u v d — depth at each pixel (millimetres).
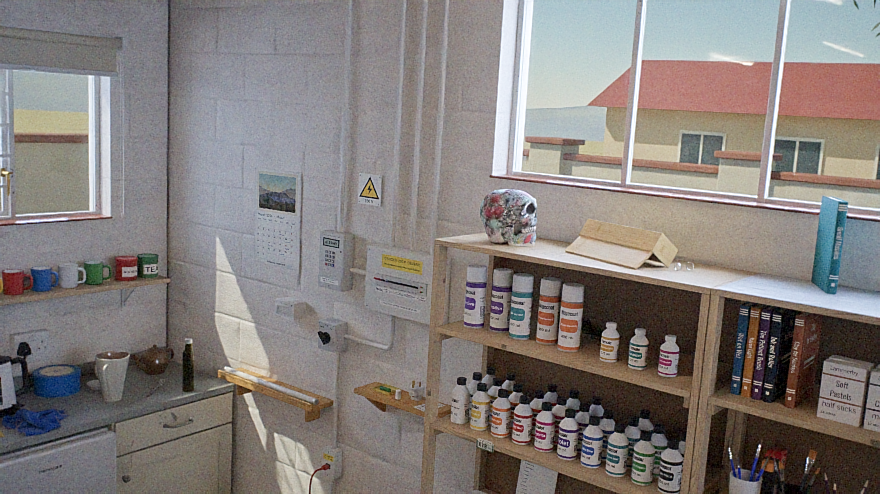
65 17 3653
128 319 4103
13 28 3428
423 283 3126
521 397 2624
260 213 3755
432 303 2725
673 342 2326
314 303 3602
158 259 4190
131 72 3931
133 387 3821
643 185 2737
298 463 3757
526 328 2624
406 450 3353
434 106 3109
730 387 2270
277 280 3732
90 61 3733
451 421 2795
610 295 2717
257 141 3731
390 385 3333
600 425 2542
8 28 3411
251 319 3873
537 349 2530
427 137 3141
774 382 2155
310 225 3570
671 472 2325
